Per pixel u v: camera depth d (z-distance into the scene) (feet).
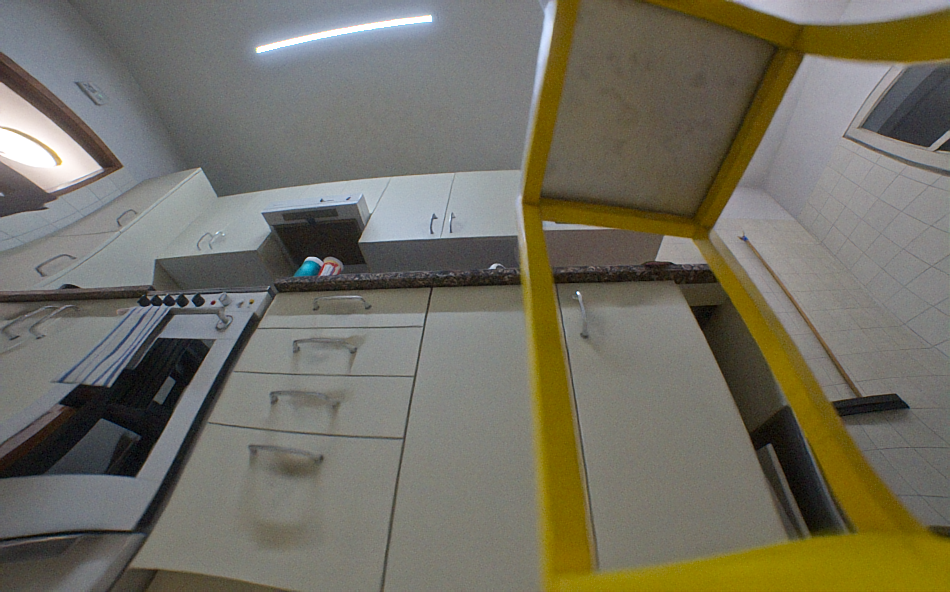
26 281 3.583
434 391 2.285
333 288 3.069
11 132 7.184
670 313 2.670
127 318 2.512
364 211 5.376
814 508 1.743
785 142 6.968
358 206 5.141
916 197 4.258
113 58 5.565
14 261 3.995
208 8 5.150
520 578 1.474
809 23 1.066
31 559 1.392
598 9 1.215
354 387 2.326
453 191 6.004
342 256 5.864
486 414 2.148
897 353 4.154
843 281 5.389
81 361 2.150
